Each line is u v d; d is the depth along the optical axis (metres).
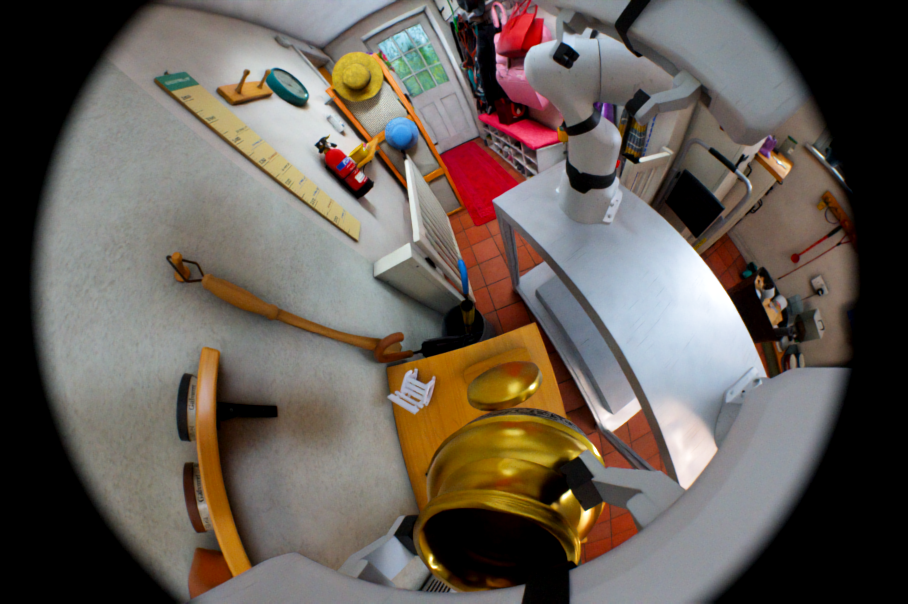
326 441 0.220
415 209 0.687
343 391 0.321
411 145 0.993
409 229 1.174
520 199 0.461
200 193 0.113
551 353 0.935
